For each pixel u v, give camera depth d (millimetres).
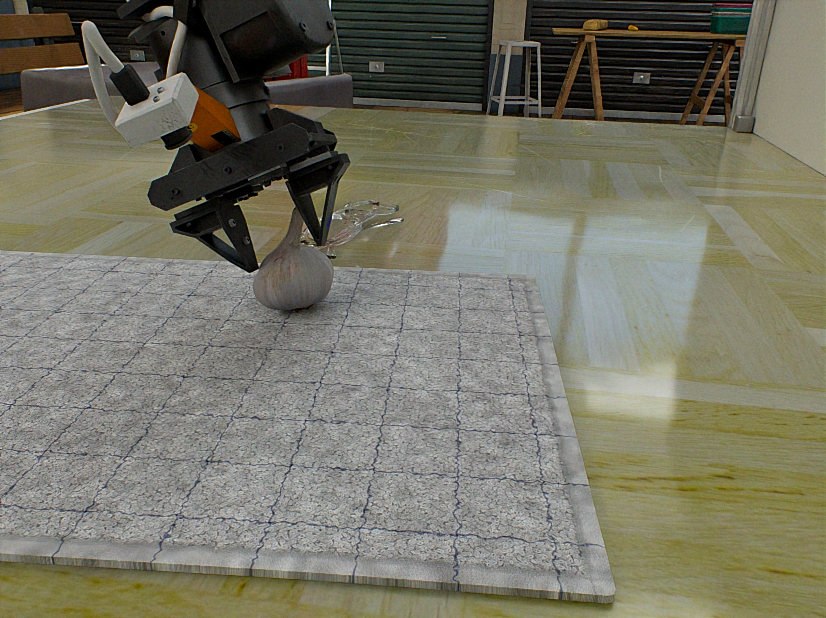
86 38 356
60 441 360
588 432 388
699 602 280
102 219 721
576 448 366
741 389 436
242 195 511
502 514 318
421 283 572
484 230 722
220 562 287
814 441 387
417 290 558
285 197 818
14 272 570
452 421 387
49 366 431
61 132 1140
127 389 409
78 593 276
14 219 712
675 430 392
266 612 270
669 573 294
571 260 645
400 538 302
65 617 266
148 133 372
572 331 506
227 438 366
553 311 538
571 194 867
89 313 502
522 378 433
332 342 471
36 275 565
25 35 3295
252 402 399
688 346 489
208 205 487
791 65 1159
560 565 290
